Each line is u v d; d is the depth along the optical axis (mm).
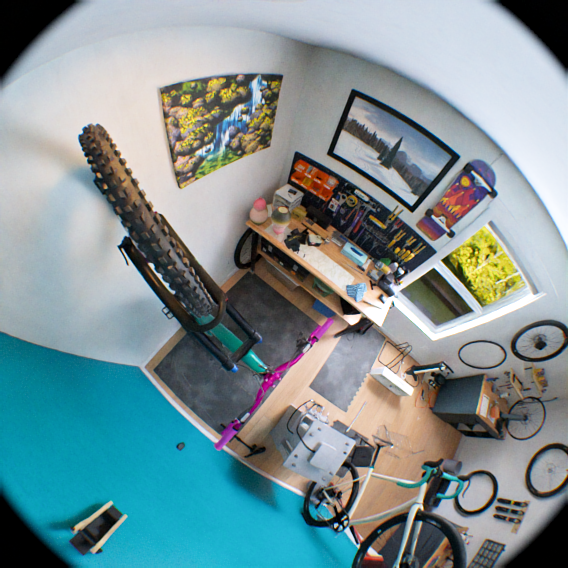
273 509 928
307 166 1508
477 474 1182
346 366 2284
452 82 220
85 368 823
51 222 396
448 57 112
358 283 1626
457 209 975
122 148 512
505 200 689
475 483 1086
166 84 441
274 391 2014
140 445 728
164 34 238
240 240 2035
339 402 2071
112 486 328
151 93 427
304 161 1530
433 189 1027
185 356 1967
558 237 455
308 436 1167
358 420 2005
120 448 572
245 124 945
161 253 301
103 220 647
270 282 2584
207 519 513
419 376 2394
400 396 2218
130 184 235
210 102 654
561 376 636
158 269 310
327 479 1022
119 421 752
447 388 2107
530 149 163
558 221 326
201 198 1178
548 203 337
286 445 1384
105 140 201
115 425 691
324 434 1189
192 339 2067
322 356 2293
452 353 1893
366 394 2169
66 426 368
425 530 860
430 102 643
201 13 155
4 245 213
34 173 231
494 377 1529
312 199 1801
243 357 695
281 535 628
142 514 307
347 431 1889
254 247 2081
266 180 1684
